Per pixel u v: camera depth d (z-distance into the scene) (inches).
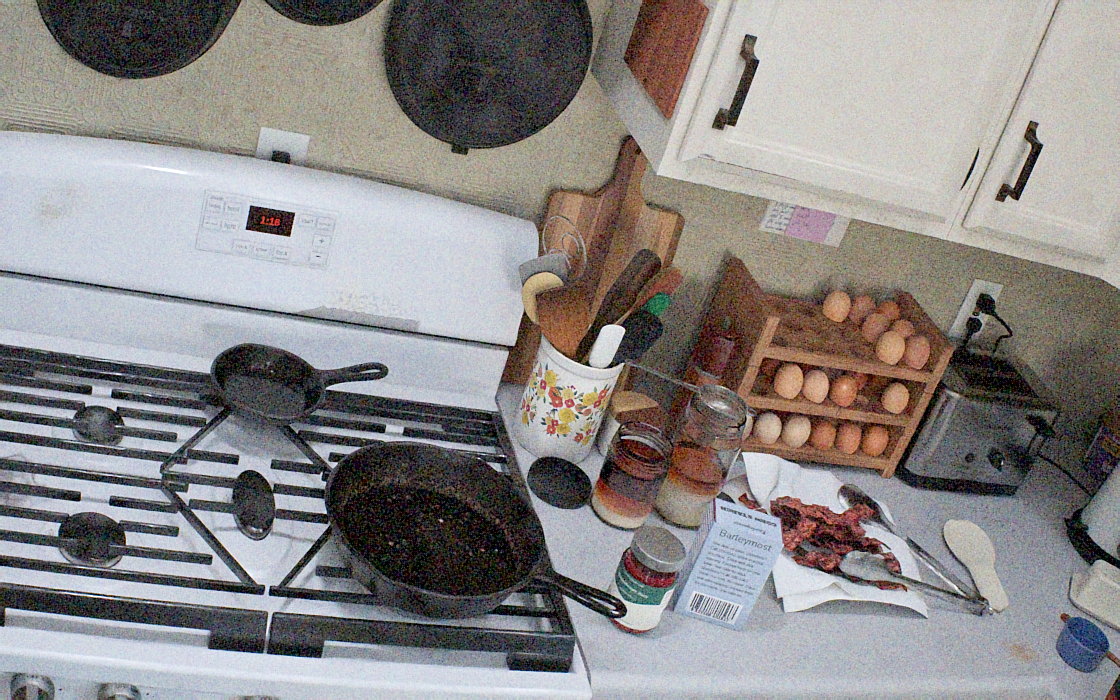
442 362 72.92
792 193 62.64
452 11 64.33
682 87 58.72
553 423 70.19
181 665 50.74
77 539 52.83
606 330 67.43
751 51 56.54
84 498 57.69
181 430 64.25
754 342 73.46
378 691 53.84
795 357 74.42
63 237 63.28
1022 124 62.85
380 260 68.78
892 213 64.78
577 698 57.12
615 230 74.23
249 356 66.92
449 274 70.27
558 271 66.99
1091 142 64.85
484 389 74.62
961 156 62.89
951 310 85.53
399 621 58.16
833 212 63.84
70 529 54.46
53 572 51.32
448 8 64.18
